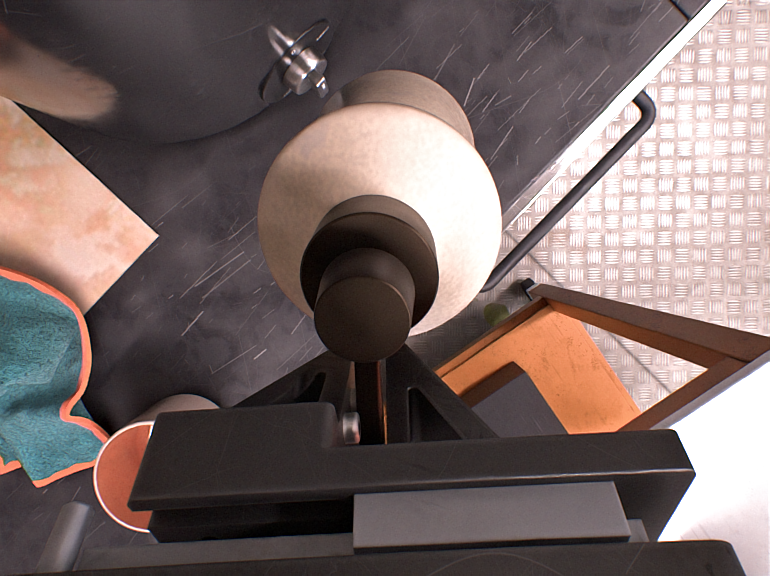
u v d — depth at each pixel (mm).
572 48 455
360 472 88
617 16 453
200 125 395
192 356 468
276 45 348
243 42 312
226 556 88
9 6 197
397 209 125
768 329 1432
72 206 455
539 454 88
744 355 558
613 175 1398
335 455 90
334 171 138
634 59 456
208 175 458
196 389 470
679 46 673
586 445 88
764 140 1397
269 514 95
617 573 75
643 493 89
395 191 134
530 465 86
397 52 453
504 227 686
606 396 1214
